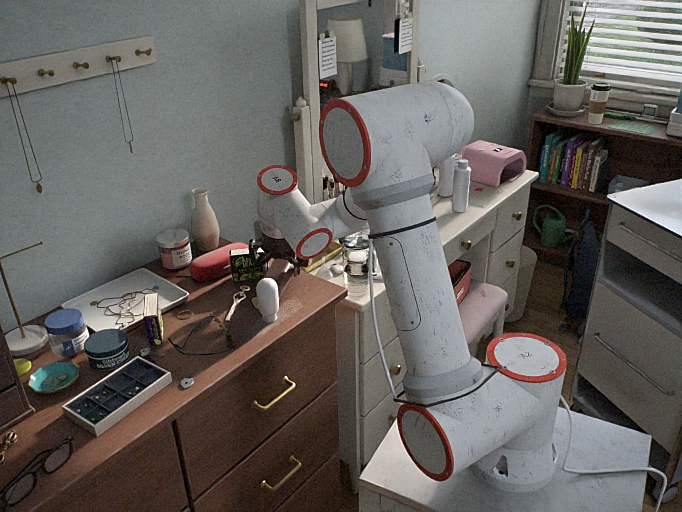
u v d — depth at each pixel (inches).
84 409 43.48
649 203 70.22
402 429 35.84
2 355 40.73
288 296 56.07
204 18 59.27
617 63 115.16
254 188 71.56
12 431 41.47
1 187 48.92
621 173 121.30
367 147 30.43
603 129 108.04
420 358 33.41
